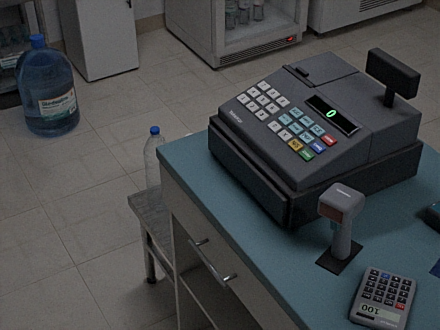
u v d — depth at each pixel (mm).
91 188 2922
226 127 1563
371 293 1278
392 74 1408
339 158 1385
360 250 1387
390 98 1455
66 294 2454
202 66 3729
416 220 1457
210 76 3644
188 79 3623
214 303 1888
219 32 3488
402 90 1397
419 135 3192
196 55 3827
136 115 3360
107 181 2958
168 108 3404
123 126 3286
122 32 3520
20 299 2439
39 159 3089
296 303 1282
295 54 3820
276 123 1484
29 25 3644
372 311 1241
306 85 1548
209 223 1524
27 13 3599
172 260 2026
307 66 1612
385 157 1465
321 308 1272
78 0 3288
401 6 4108
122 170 3017
